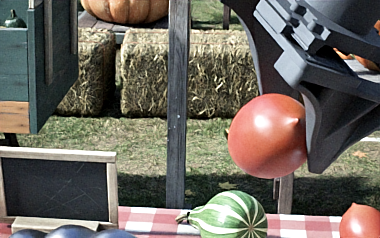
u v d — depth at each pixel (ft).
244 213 3.088
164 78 13.935
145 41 14.194
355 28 1.734
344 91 1.698
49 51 9.050
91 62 13.814
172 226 3.418
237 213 3.084
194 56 13.843
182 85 9.539
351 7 1.706
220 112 14.133
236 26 20.912
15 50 8.686
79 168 3.217
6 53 8.702
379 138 13.493
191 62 13.874
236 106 14.084
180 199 9.952
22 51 8.684
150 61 13.846
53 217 3.329
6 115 8.905
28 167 3.232
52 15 9.348
